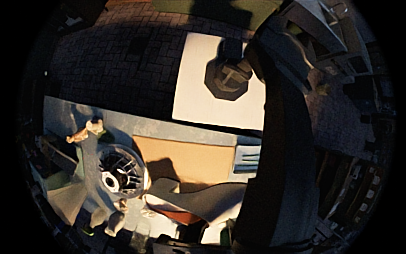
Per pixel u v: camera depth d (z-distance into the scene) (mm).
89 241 1388
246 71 373
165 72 1358
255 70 123
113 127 505
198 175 572
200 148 561
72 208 1276
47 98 399
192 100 554
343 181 794
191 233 127
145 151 534
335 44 755
